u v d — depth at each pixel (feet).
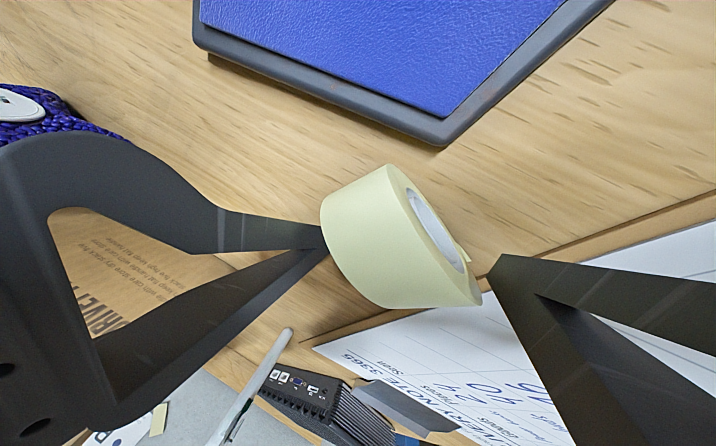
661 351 0.224
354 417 0.718
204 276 0.516
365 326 0.459
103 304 0.390
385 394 0.595
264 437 1.121
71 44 0.332
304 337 0.676
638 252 0.182
